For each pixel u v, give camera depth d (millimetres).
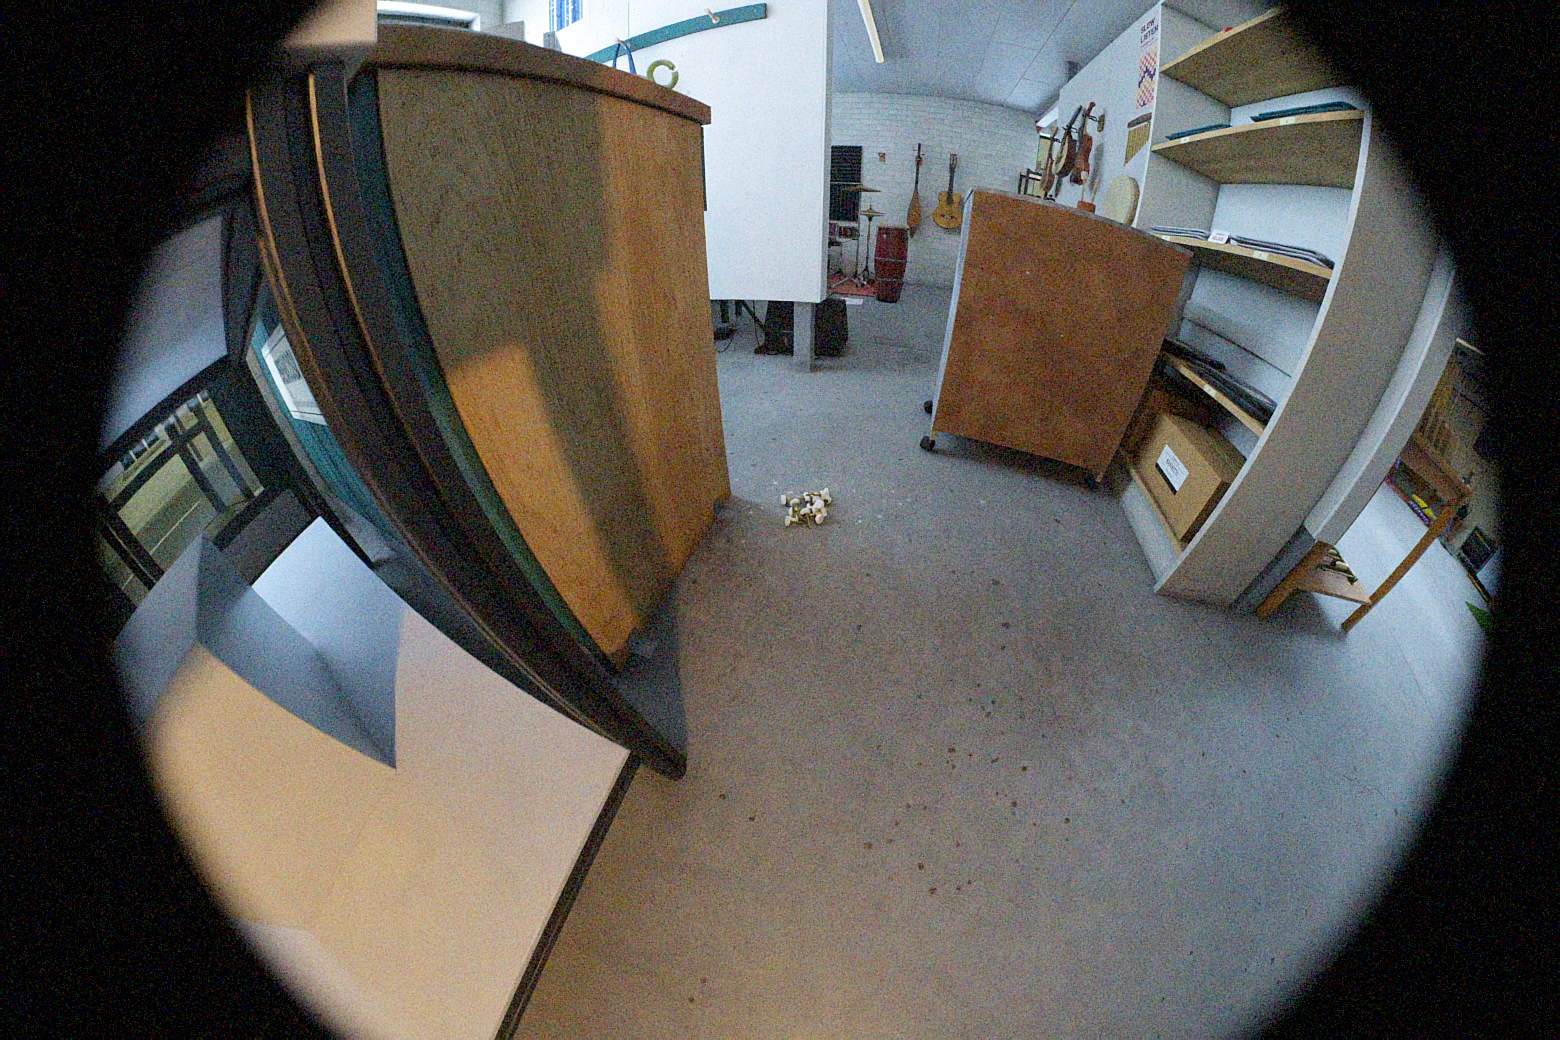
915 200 3658
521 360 334
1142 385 782
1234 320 667
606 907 333
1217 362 728
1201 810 351
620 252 424
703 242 604
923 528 935
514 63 152
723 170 1168
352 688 311
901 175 3562
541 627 217
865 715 590
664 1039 192
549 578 448
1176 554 714
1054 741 522
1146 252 579
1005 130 2798
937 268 4234
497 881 205
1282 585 570
